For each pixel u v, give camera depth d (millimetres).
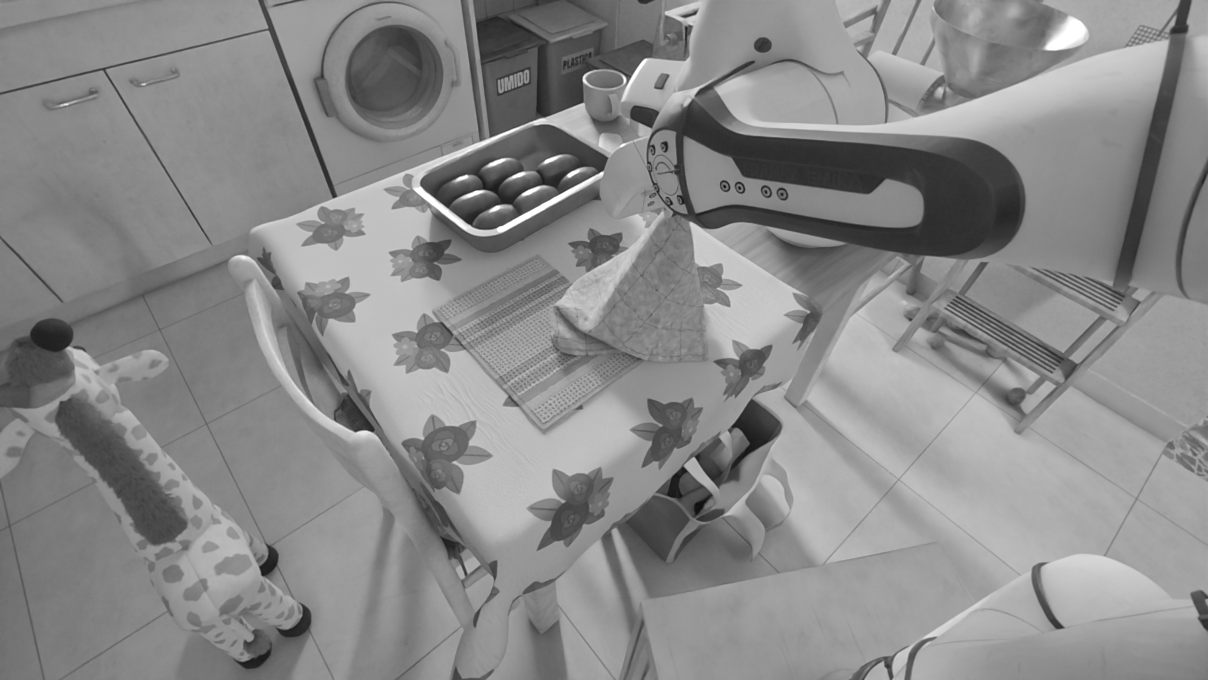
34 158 1448
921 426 1635
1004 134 255
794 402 1655
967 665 385
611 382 776
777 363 870
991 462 1567
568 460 698
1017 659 364
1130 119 230
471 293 875
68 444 895
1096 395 1706
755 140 346
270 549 1308
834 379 1733
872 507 1470
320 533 1377
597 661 1221
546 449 709
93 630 1226
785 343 845
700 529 1409
